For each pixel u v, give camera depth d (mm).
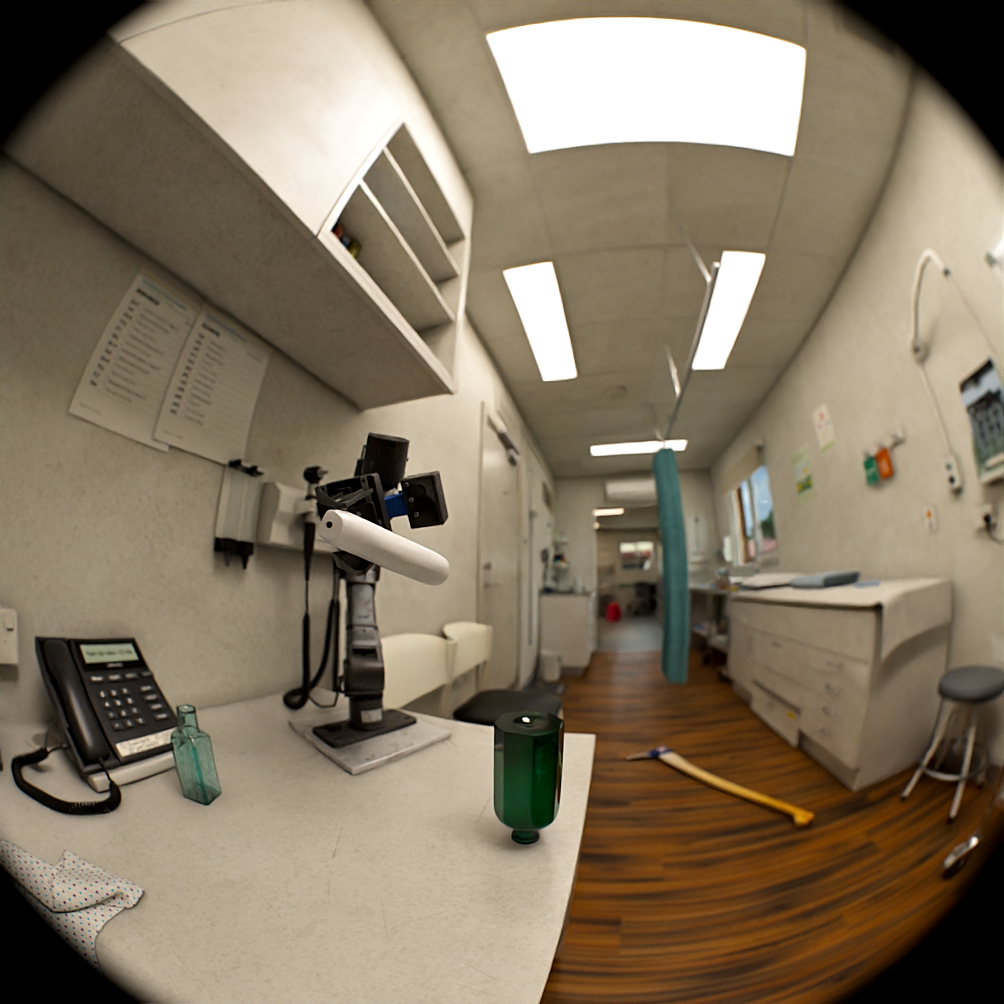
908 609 653
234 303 503
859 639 816
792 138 494
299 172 316
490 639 1690
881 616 733
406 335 661
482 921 138
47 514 216
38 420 191
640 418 3261
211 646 492
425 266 943
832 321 1320
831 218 773
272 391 683
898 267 607
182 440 465
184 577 462
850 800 523
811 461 1914
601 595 9962
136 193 184
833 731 822
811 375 1731
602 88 585
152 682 303
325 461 863
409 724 543
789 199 803
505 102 692
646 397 2855
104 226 198
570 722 2096
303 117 275
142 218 233
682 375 2457
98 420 299
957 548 566
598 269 1555
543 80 584
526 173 1027
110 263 245
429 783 369
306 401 792
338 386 866
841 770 698
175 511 456
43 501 209
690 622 4176
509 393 2875
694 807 924
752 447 2870
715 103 507
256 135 217
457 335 932
